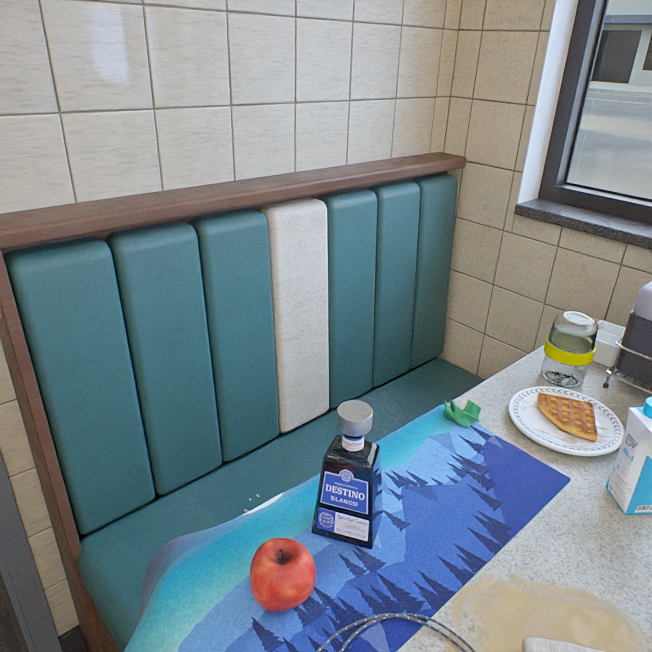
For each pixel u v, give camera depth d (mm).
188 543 681
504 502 735
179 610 574
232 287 1056
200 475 1150
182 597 587
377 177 1215
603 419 895
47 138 841
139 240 908
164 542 1012
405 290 1431
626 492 721
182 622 563
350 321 1321
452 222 1480
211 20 945
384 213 1286
